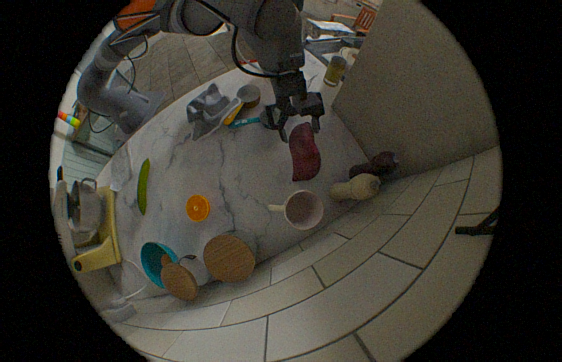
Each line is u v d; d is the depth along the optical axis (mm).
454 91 83
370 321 58
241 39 1753
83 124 529
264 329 99
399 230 144
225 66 1602
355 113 351
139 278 315
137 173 394
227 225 368
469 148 93
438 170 169
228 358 58
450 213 82
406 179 263
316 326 80
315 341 62
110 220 324
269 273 250
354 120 371
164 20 134
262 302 157
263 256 353
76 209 211
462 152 111
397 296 62
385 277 92
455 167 123
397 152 279
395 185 285
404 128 228
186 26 169
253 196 383
